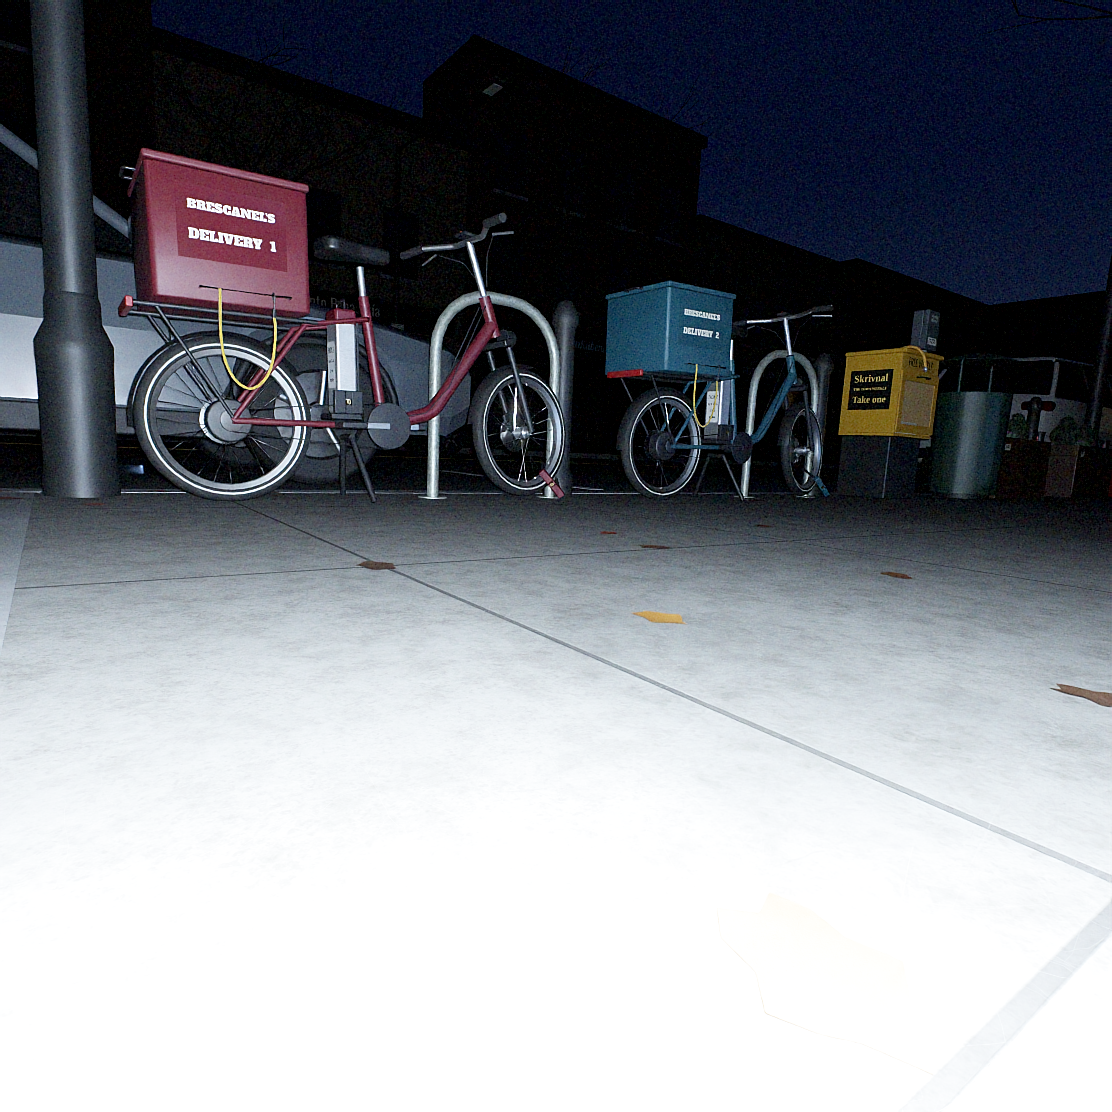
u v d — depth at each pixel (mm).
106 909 339
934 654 875
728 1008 298
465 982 305
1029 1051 283
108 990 291
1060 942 350
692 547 1769
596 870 391
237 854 389
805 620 1025
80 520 1706
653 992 304
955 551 1961
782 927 345
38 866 370
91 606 904
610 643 851
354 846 402
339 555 1387
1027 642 960
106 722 553
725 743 572
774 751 561
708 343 3276
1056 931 358
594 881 380
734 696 685
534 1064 266
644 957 325
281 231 2136
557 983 307
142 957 310
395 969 310
